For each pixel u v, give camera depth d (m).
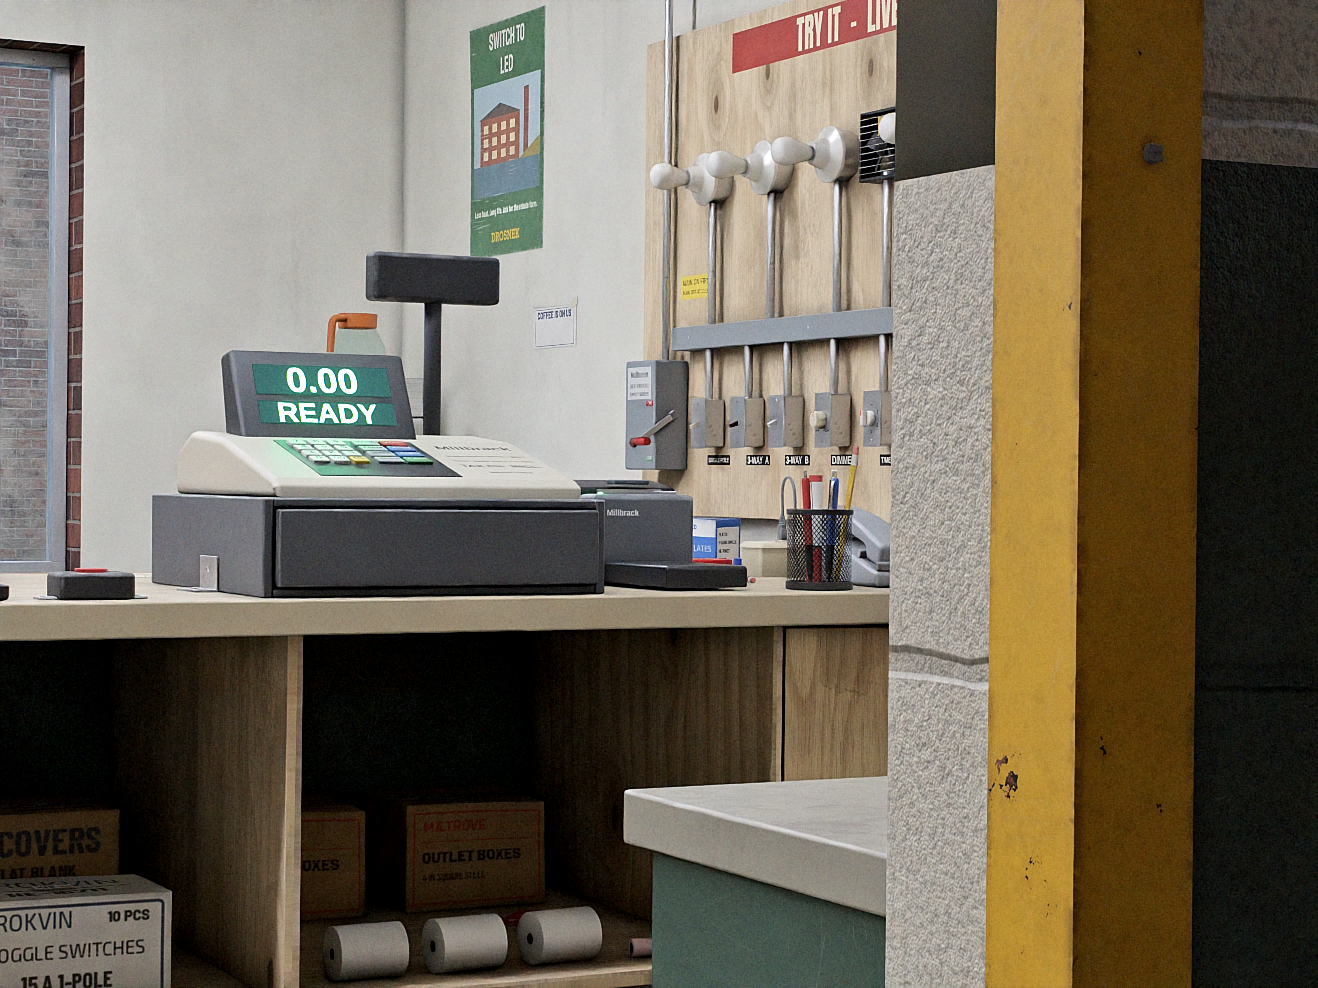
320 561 2.815
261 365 3.085
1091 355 0.904
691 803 1.480
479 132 6.824
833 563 3.143
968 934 0.963
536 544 2.934
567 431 6.348
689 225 5.716
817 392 5.232
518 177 6.607
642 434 5.723
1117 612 0.911
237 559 2.872
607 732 3.453
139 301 6.949
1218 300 0.932
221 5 7.045
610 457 6.140
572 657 3.549
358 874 3.337
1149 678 0.917
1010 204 0.939
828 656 3.105
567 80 6.360
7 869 3.088
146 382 6.960
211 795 3.014
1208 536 0.932
